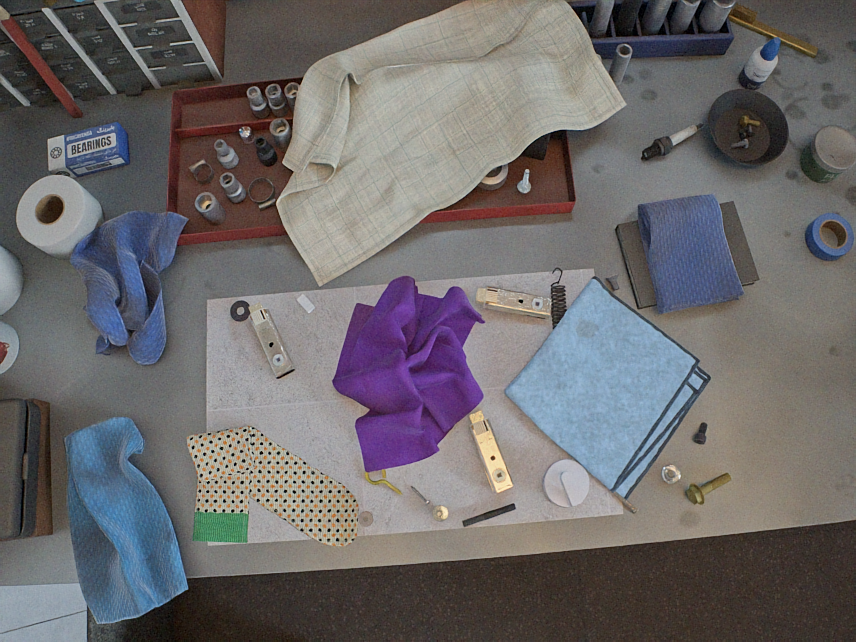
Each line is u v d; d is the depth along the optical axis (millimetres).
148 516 673
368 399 682
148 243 738
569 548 671
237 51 798
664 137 744
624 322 712
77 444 675
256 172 761
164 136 775
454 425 696
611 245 739
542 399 690
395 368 661
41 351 720
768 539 1633
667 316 721
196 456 673
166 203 726
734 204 732
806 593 1604
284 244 743
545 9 757
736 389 703
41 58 694
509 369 708
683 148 764
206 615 1609
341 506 676
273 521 677
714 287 706
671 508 678
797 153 762
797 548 1627
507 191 752
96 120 781
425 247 740
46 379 713
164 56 732
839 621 1588
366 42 782
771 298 724
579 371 688
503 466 670
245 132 751
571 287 727
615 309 716
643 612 1601
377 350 696
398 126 747
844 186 753
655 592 1611
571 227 744
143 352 693
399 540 675
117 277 730
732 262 712
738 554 1627
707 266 709
